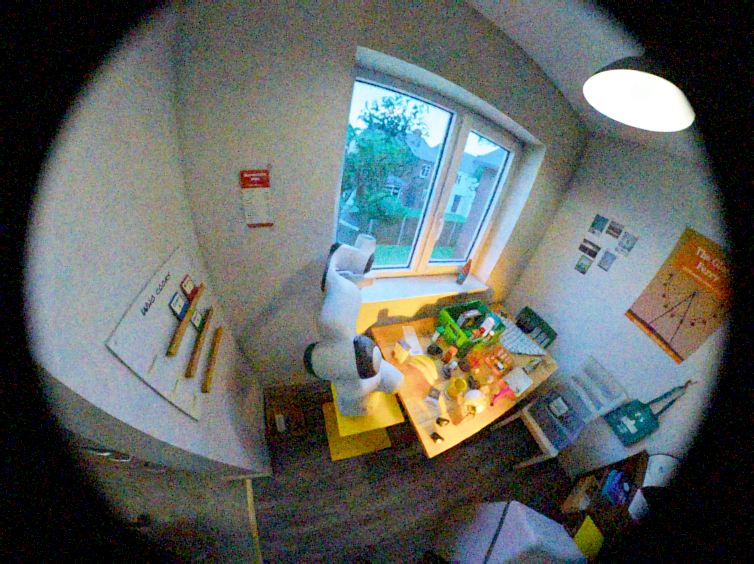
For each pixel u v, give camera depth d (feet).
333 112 1.717
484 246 4.702
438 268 4.520
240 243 2.214
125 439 0.708
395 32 1.300
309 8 0.954
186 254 1.701
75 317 0.435
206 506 1.990
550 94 2.111
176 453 1.079
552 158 3.016
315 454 3.568
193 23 0.669
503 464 3.681
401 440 4.166
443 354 3.757
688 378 1.312
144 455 0.979
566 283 4.069
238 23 0.843
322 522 2.423
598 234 3.204
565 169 3.328
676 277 1.716
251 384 3.543
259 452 2.858
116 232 0.740
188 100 1.101
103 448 0.777
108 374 0.585
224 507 2.118
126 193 0.784
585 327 3.586
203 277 2.109
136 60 0.463
